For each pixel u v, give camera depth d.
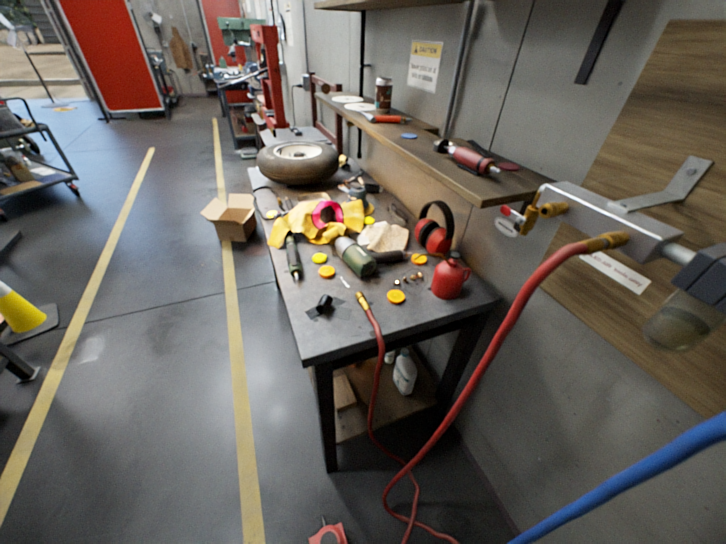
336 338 0.757
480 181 0.678
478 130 0.880
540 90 0.684
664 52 0.469
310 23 2.083
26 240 2.559
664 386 0.566
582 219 0.477
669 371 0.553
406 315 0.825
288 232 1.076
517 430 1.002
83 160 4.050
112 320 1.903
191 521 1.146
